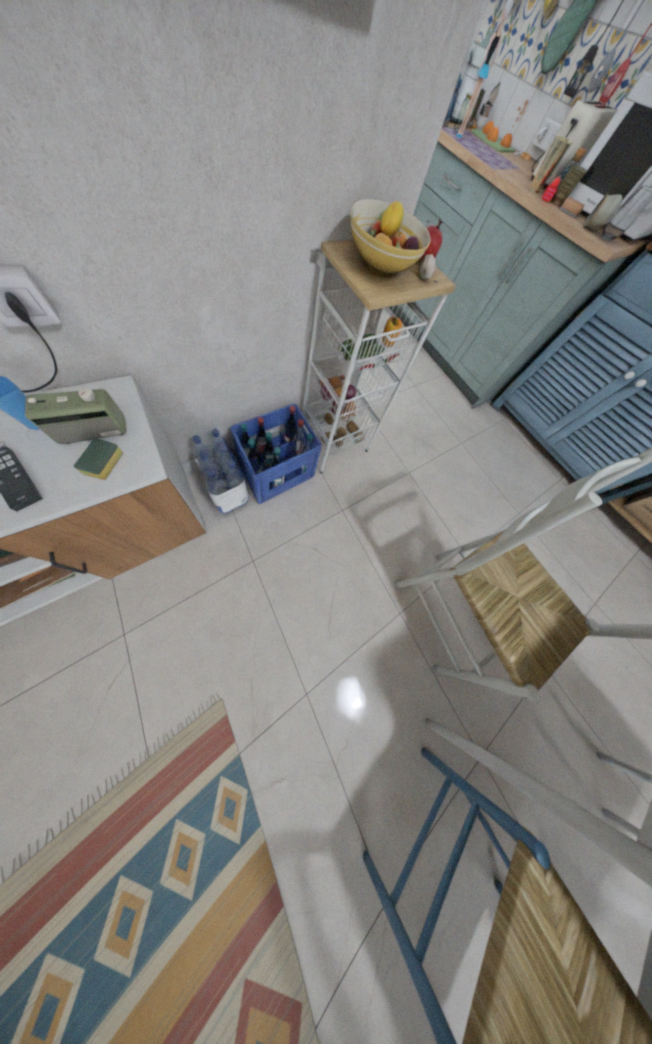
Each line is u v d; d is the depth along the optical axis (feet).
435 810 2.631
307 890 2.653
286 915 2.565
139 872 2.502
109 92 1.541
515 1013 1.657
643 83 3.782
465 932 2.778
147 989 2.309
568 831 3.289
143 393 2.827
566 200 4.284
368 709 3.360
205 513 4.022
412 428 5.752
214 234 2.155
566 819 1.829
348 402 3.465
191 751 2.870
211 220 2.086
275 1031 2.348
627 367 4.617
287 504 4.364
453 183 5.165
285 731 3.103
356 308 3.522
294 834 2.779
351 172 2.364
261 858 2.663
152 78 1.573
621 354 4.613
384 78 2.081
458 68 2.311
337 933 2.594
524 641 2.581
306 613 3.697
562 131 4.394
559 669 4.093
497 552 2.240
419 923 2.729
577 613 2.826
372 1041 2.437
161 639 3.242
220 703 3.083
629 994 1.794
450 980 2.647
